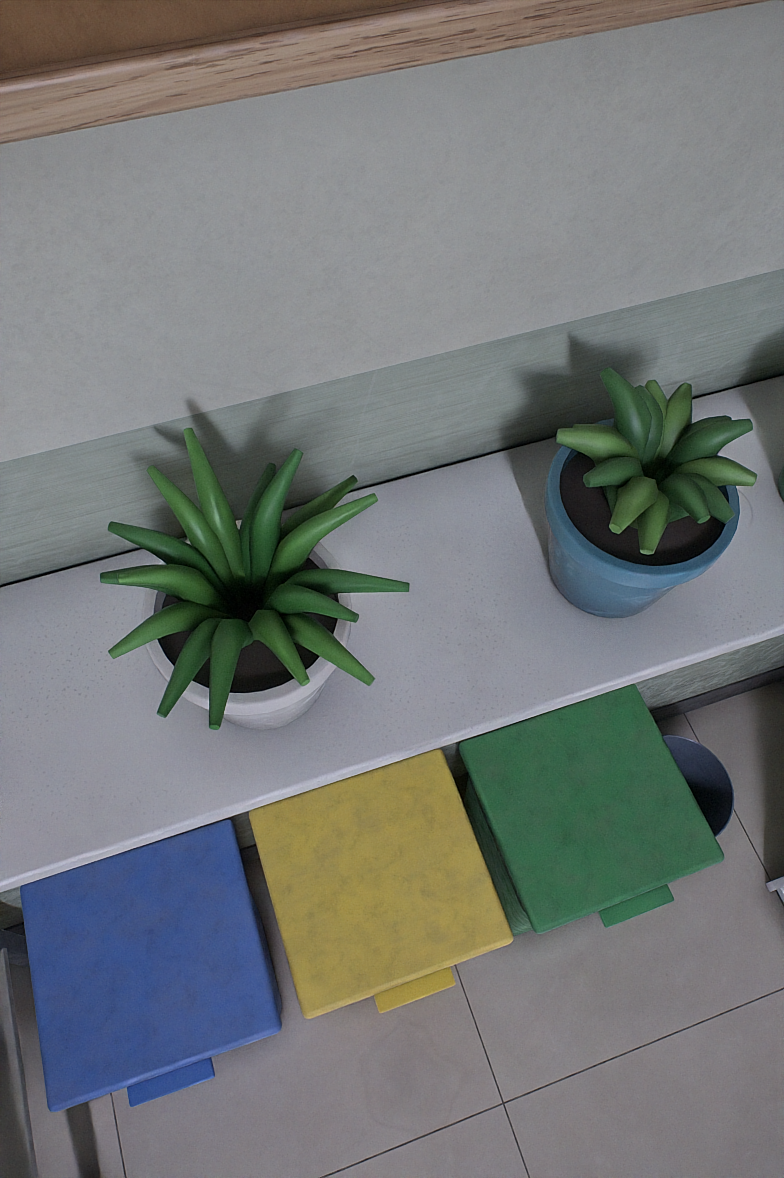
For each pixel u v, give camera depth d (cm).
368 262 46.2
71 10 29.9
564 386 62.2
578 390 63.2
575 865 112.5
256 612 45.1
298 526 45.1
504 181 44.6
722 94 44.4
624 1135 140.4
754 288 59.6
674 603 60.5
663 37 40.4
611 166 46.1
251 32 32.2
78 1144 138.0
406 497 63.9
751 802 165.7
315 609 43.5
